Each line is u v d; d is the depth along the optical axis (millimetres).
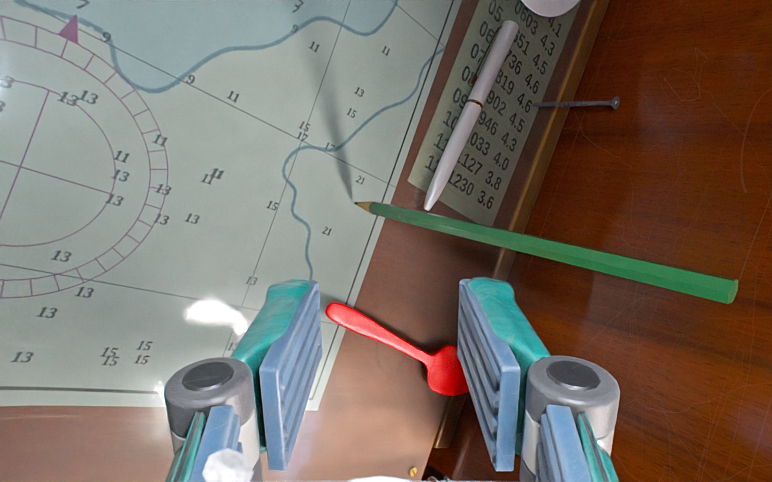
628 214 344
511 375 91
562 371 87
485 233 201
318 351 133
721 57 333
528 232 395
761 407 269
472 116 308
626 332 324
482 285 124
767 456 263
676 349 302
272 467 98
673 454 289
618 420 313
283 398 95
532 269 383
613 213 352
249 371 90
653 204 335
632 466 301
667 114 346
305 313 117
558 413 78
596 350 333
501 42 313
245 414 87
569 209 376
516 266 393
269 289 126
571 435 73
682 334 302
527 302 378
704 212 312
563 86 390
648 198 338
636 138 356
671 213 325
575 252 172
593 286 347
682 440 287
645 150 349
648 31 374
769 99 307
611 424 82
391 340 303
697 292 145
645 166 346
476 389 111
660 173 337
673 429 292
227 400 83
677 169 331
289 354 100
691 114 335
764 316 278
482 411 108
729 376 281
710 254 304
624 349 322
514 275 392
